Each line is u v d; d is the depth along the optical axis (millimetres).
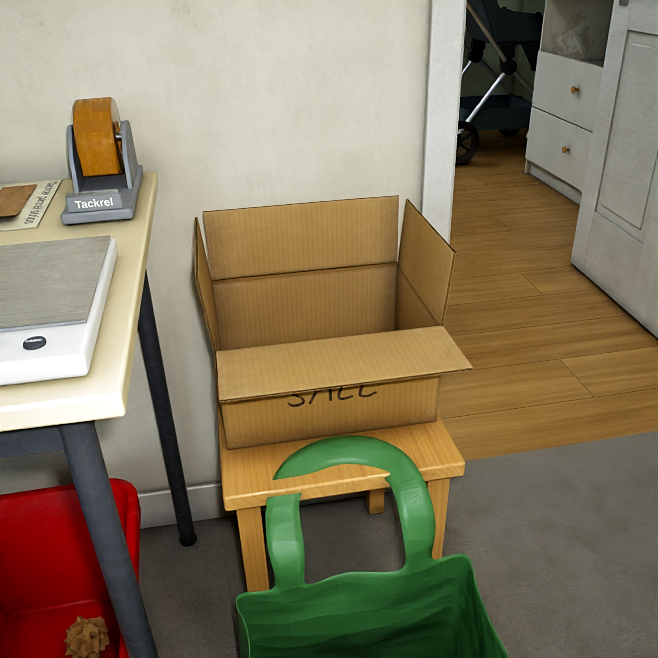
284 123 978
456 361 762
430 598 881
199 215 1025
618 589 1163
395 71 969
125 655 809
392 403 890
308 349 797
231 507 810
